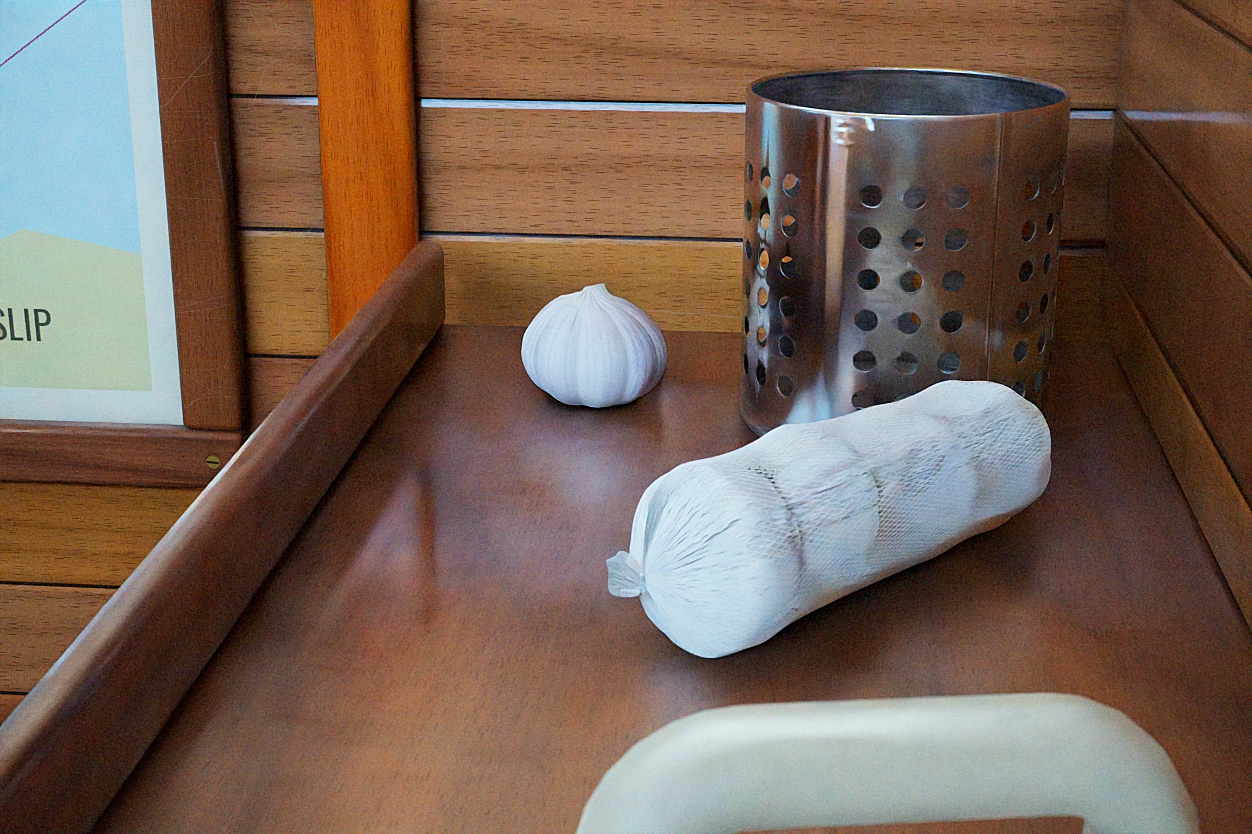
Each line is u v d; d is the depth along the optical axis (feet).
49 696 1.473
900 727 1.110
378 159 2.945
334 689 1.782
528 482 2.297
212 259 3.015
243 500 1.906
